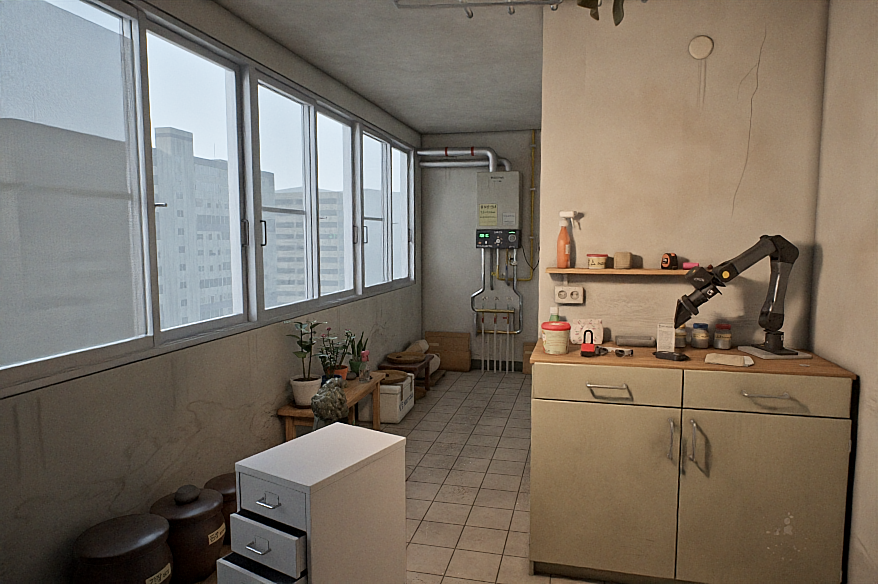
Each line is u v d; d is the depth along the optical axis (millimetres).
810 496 1934
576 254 2497
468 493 2920
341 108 3781
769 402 1936
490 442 3648
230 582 1468
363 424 4000
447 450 3510
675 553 2056
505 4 1301
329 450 1638
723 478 1993
